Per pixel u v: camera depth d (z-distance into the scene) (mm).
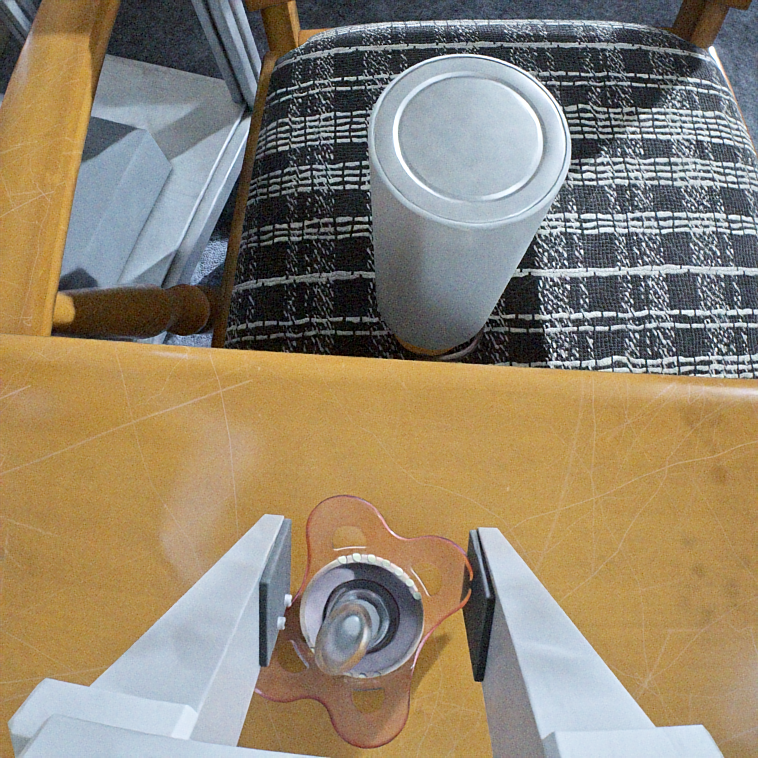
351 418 175
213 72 1095
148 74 932
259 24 1111
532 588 121
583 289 459
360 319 472
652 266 456
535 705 84
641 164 479
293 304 485
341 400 177
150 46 1129
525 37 524
